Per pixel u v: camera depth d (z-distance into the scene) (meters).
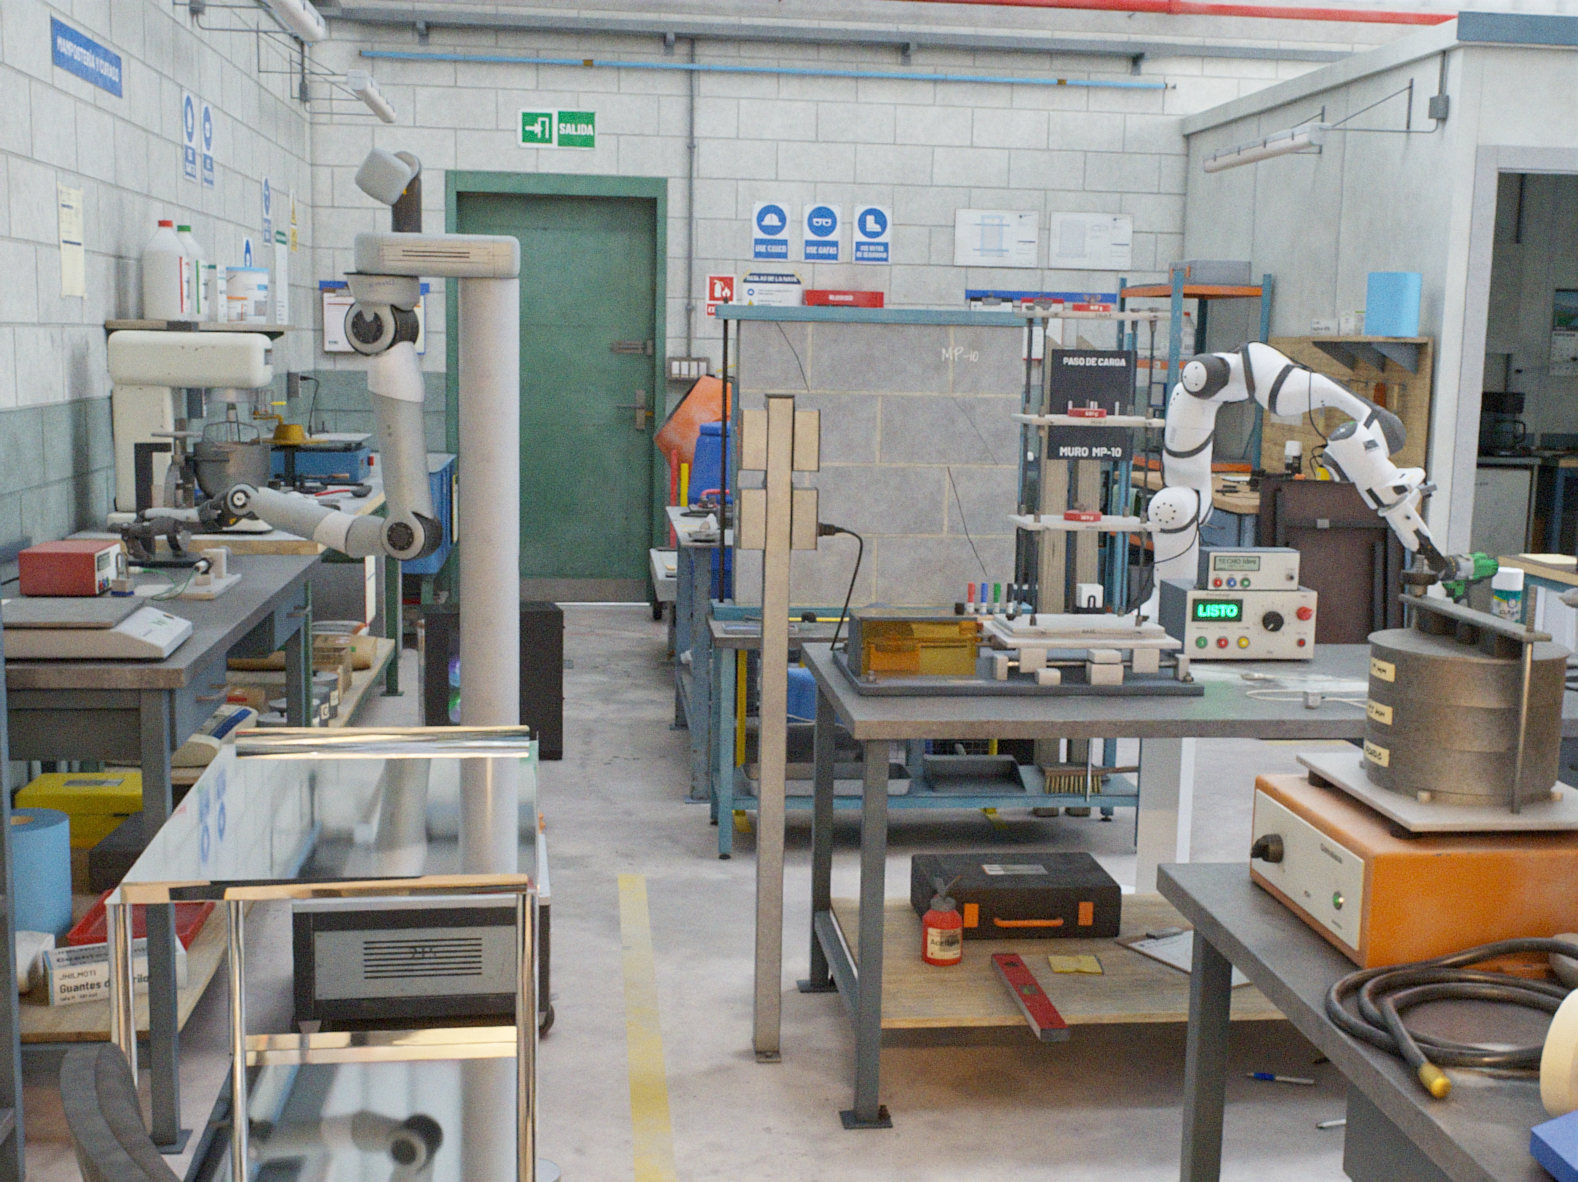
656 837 5.151
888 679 3.412
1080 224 9.406
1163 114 9.383
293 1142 2.390
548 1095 3.390
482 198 9.165
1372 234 7.204
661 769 5.960
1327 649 3.995
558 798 5.558
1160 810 4.351
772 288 9.272
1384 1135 1.666
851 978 3.526
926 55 9.194
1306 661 3.834
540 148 9.034
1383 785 1.982
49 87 4.606
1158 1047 3.691
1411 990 1.769
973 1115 3.345
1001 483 5.150
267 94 7.705
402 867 2.046
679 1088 3.435
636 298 9.328
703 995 3.923
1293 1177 3.124
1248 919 2.025
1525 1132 1.486
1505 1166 1.423
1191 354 8.301
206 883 1.907
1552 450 9.812
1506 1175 1.407
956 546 5.161
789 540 3.453
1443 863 1.840
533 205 9.200
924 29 9.174
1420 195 6.790
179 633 3.162
